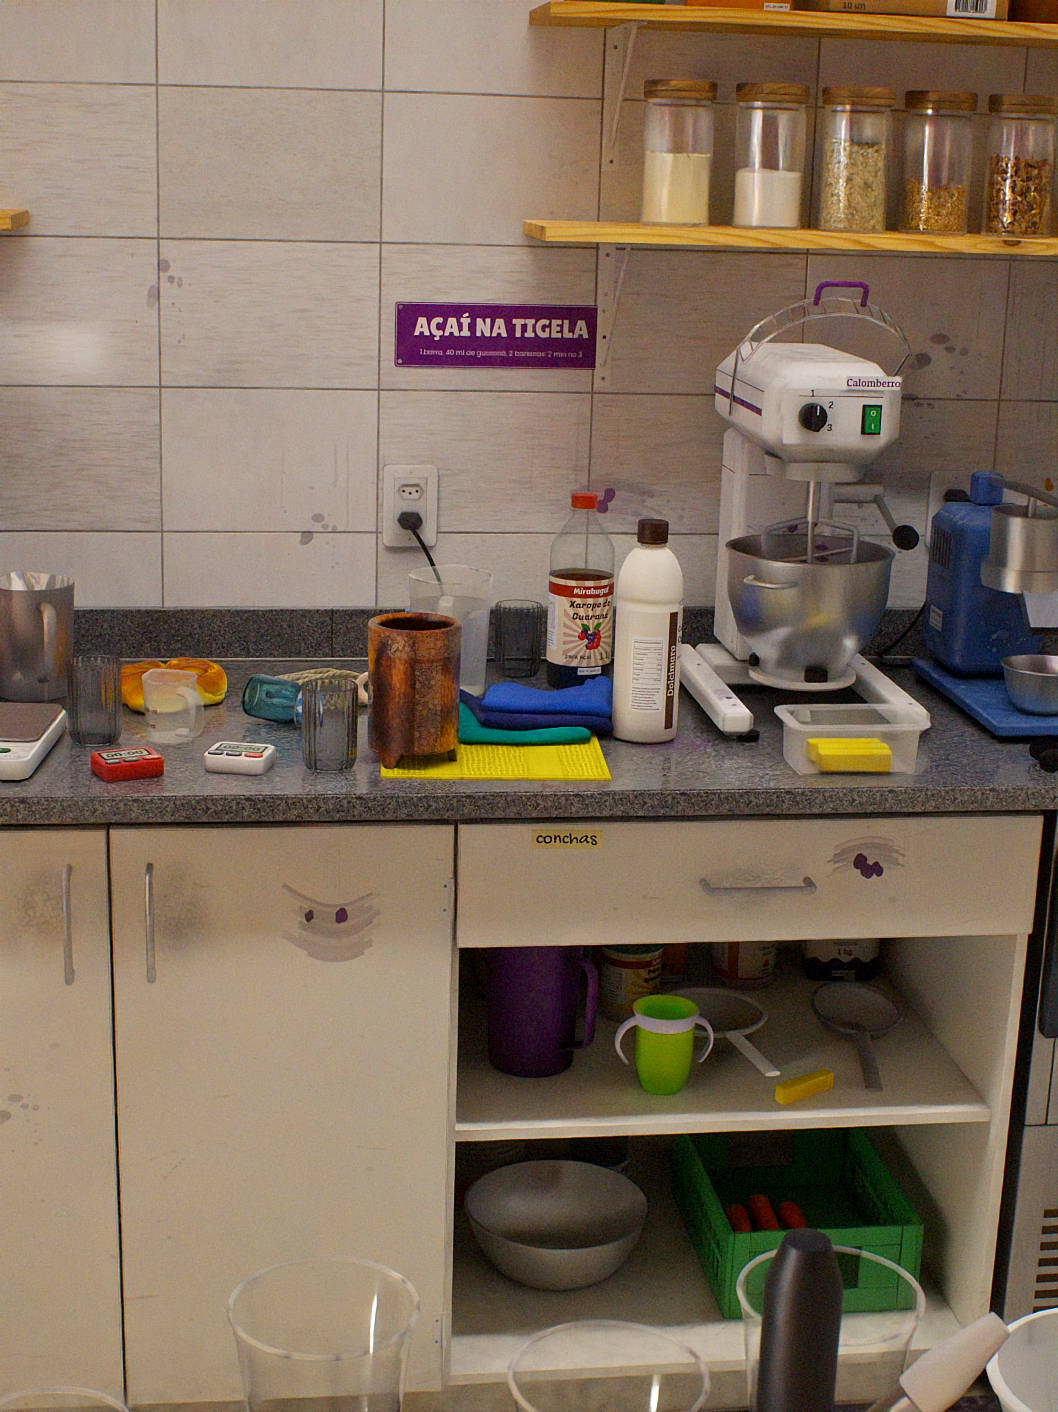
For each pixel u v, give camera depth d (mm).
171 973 2411
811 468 2583
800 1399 694
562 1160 2982
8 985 2388
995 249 2732
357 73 2775
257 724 2616
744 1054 2681
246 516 2910
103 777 2361
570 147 2839
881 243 2709
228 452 2883
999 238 2769
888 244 2711
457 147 2818
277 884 2401
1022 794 2461
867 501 2839
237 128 2772
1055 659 2715
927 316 2968
